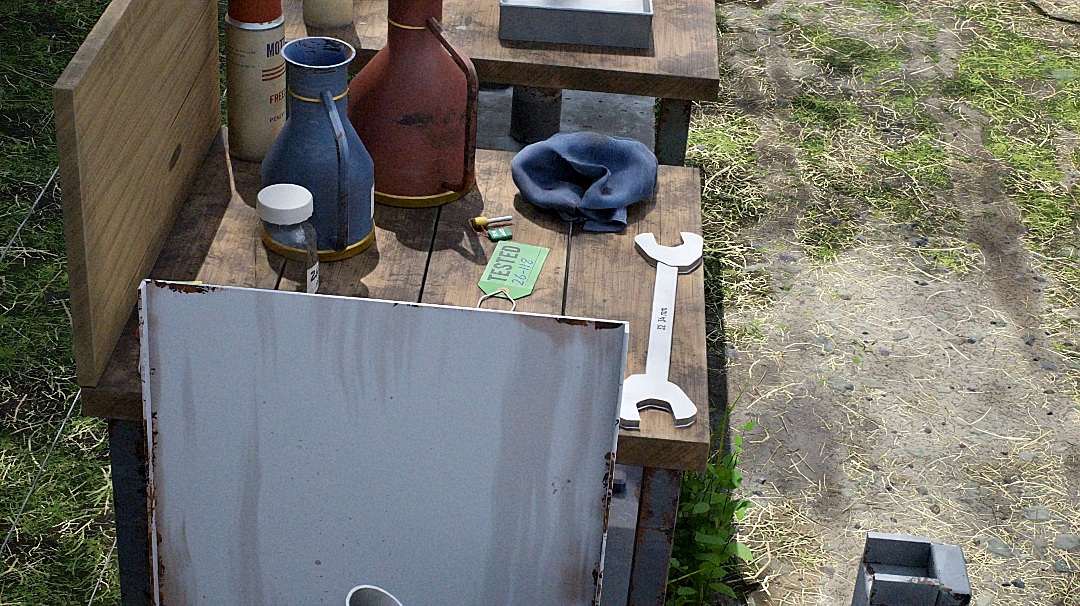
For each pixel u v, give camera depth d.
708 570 2.573
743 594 2.724
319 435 1.629
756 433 3.083
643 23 2.330
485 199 1.972
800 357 3.296
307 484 1.656
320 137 1.787
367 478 1.649
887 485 2.982
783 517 2.891
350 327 1.573
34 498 2.806
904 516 2.914
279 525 1.681
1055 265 3.651
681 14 2.455
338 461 1.642
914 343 3.363
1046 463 3.065
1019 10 4.821
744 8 4.703
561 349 1.571
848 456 3.044
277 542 1.690
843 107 4.226
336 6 2.318
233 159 2.014
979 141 4.119
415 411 1.611
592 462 1.626
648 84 2.293
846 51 4.508
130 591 1.771
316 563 1.700
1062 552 2.862
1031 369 3.313
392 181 1.929
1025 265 3.643
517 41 2.341
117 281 1.664
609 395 1.591
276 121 1.996
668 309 1.787
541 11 2.322
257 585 1.716
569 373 1.582
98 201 1.573
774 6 4.729
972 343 3.375
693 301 1.819
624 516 2.135
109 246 1.624
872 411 3.163
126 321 1.712
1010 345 3.379
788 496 2.938
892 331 3.394
